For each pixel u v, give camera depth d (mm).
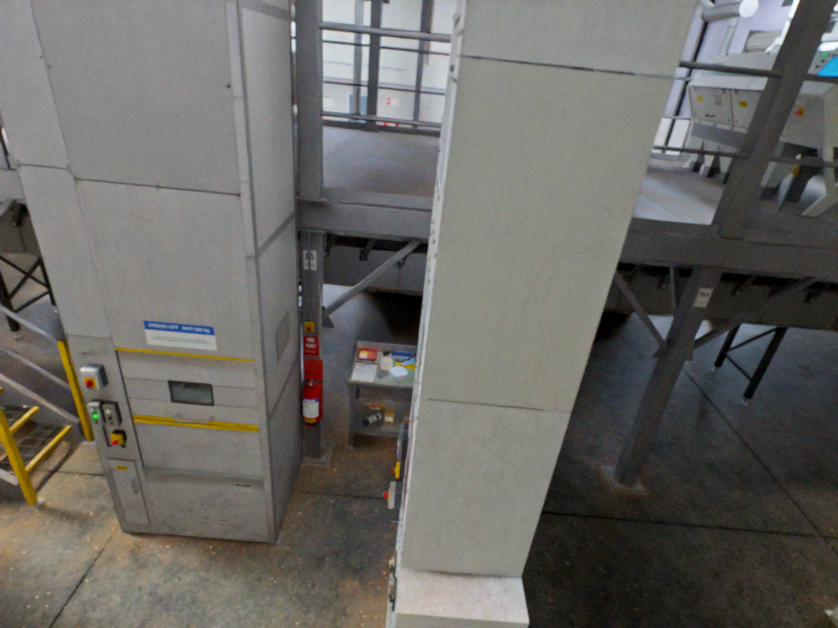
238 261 2684
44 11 2147
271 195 2860
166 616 3274
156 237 2630
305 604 3429
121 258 2693
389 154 5435
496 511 2145
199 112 2326
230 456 3400
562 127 1393
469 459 2004
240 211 2550
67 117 2352
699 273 3704
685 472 4975
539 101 1362
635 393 6166
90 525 3821
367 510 4189
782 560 4135
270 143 2752
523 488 2074
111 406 3121
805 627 3628
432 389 1841
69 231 2626
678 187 5275
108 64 2239
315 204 3488
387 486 4445
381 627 3339
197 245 2645
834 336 8255
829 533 4445
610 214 1508
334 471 4545
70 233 2631
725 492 4778
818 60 4331
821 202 4455
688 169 6480
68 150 2425
